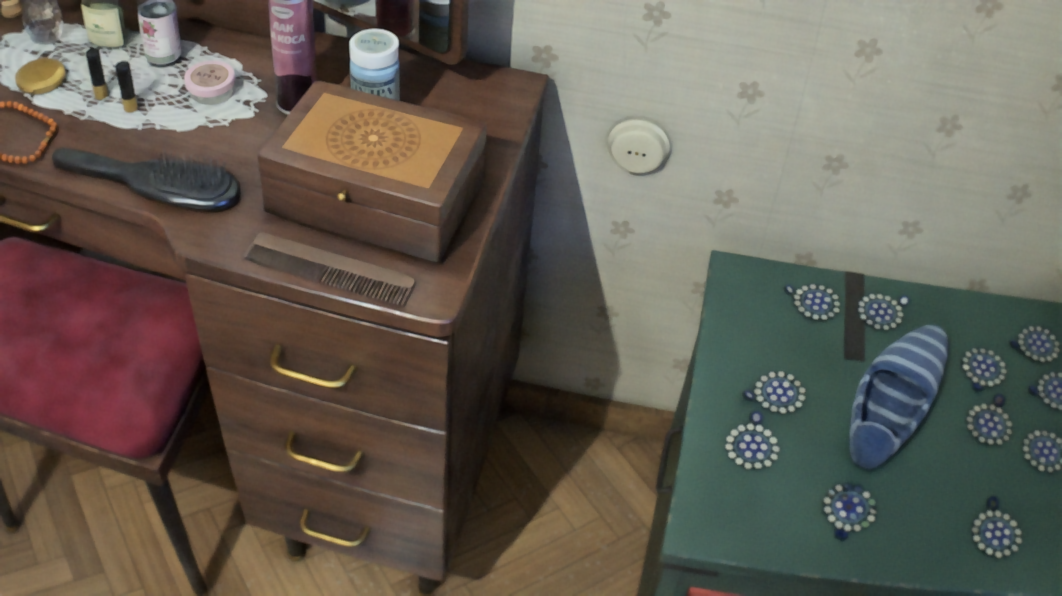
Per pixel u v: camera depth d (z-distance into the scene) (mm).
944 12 1151
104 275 1328
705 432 1107
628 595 1398
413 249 1029
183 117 1216
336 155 1043
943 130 1229
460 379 1085
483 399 1296
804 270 1327
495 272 1195
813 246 1375
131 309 1276
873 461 1029
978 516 978
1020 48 1144
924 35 1173
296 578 1408
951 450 1063
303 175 1030
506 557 1458
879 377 1154
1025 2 1114
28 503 1468
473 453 1301
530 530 1501
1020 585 897
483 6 1321
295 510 1255
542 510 1534
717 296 1289
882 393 1138
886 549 958
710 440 1097
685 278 1465
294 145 1054
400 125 1088
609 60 1312
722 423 1117
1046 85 1157
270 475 1221
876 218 1324
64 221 1161
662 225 1425
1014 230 1273
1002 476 1024
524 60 1346
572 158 1407
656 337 1543
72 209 1144
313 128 1078
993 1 1125
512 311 1422
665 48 1281
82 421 1139
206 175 1102
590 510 1534
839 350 1206
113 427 1134
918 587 914
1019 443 1062
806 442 1089
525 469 1602
